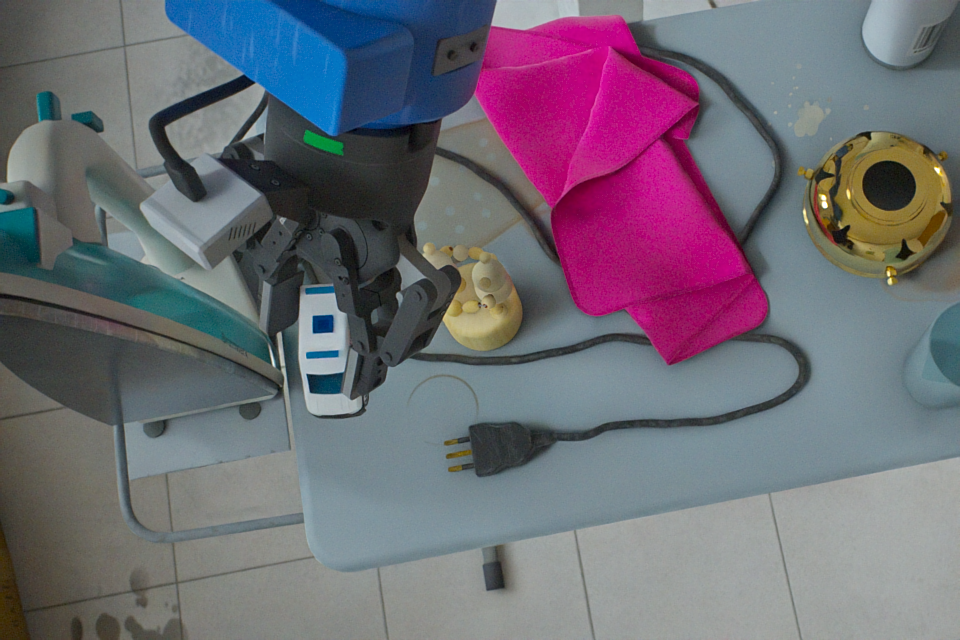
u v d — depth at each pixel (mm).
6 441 1676
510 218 798
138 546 1640
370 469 758
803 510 1644
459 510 752
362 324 529
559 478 756
